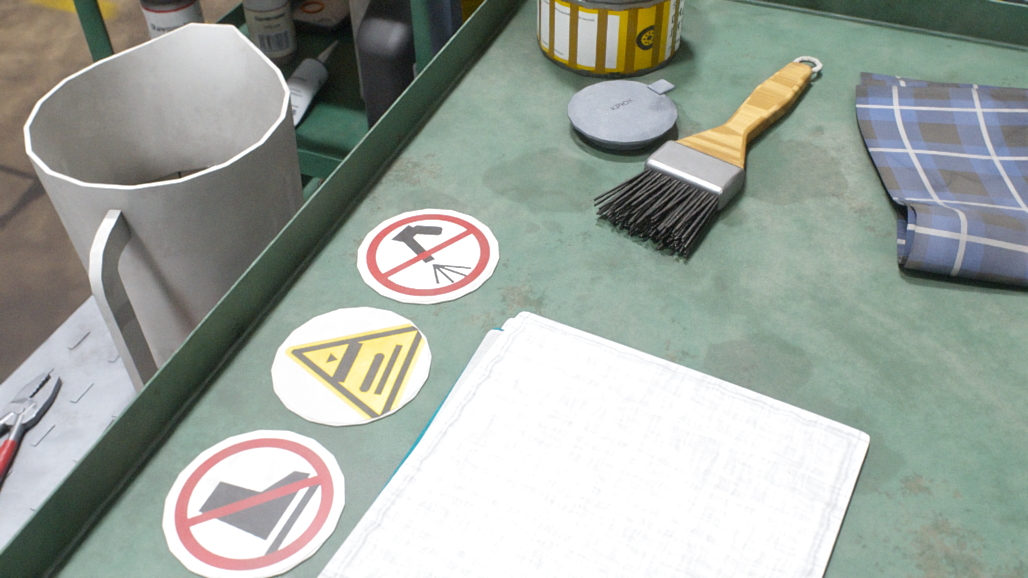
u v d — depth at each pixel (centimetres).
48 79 221.8
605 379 46.6
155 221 65.5
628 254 53.6
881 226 55.0
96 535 41.3
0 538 75.8
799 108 63.6
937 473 43.0
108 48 111.0
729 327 49.5
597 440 44.0
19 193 191.8
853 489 42.4
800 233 54.7
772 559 39.6
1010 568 39.6
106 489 42.4
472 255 53.5
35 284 172.9
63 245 180.4
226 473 43.3
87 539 41.1
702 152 57.6
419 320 50.1
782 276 52.2
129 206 64.3
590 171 59.0
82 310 93.8
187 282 69.9
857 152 60.0
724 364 47.7
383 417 45.6
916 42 69.4
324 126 119.0
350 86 125.4
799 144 60.7
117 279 64.9
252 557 40.3
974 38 69.5
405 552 40.0
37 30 238.0
